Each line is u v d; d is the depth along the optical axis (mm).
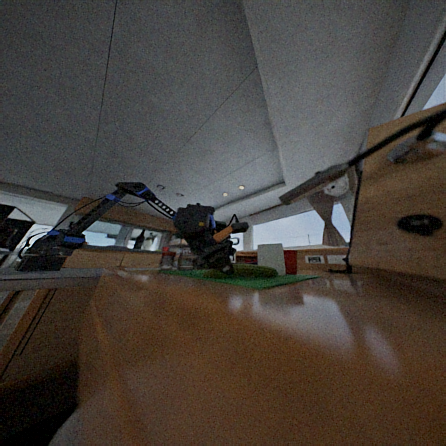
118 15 530
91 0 502
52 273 408
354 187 1060
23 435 348
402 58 478
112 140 1089
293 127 804
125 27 556
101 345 126
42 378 697
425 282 239
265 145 1059
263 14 444
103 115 902
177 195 1913
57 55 643
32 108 880
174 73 685
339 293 173
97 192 1959
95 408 89
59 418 391
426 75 438
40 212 3164
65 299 779
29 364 655
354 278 428
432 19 366
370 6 424
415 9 403
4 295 2154
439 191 183
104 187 1812
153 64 657
